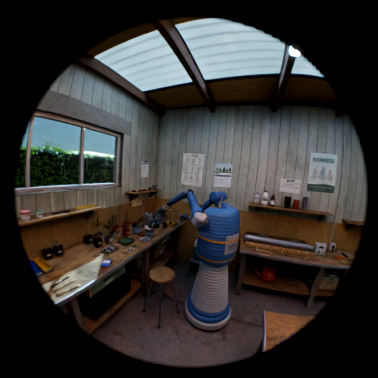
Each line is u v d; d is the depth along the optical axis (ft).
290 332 2.831
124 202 7.873
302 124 7.208
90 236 5.743
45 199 4.348
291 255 6.504
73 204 5.312
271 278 7.262
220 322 5.248
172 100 8.484
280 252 6.785
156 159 10.172
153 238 6.803
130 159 7.912
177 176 9.869
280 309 6.249
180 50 4.070
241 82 6.324
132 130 7.755
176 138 9.665
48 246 4.490
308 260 6.042
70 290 3.216
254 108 7.948
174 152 9.795
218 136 8.758
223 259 5.037
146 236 6.954
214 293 5.277
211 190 9.176
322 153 6.997
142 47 4.557
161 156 10.143
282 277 7.656
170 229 8.062
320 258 6.180
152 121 9.235
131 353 3.931
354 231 6.631
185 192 6.151
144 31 3.680
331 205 7.045
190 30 3.868
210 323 5.191
